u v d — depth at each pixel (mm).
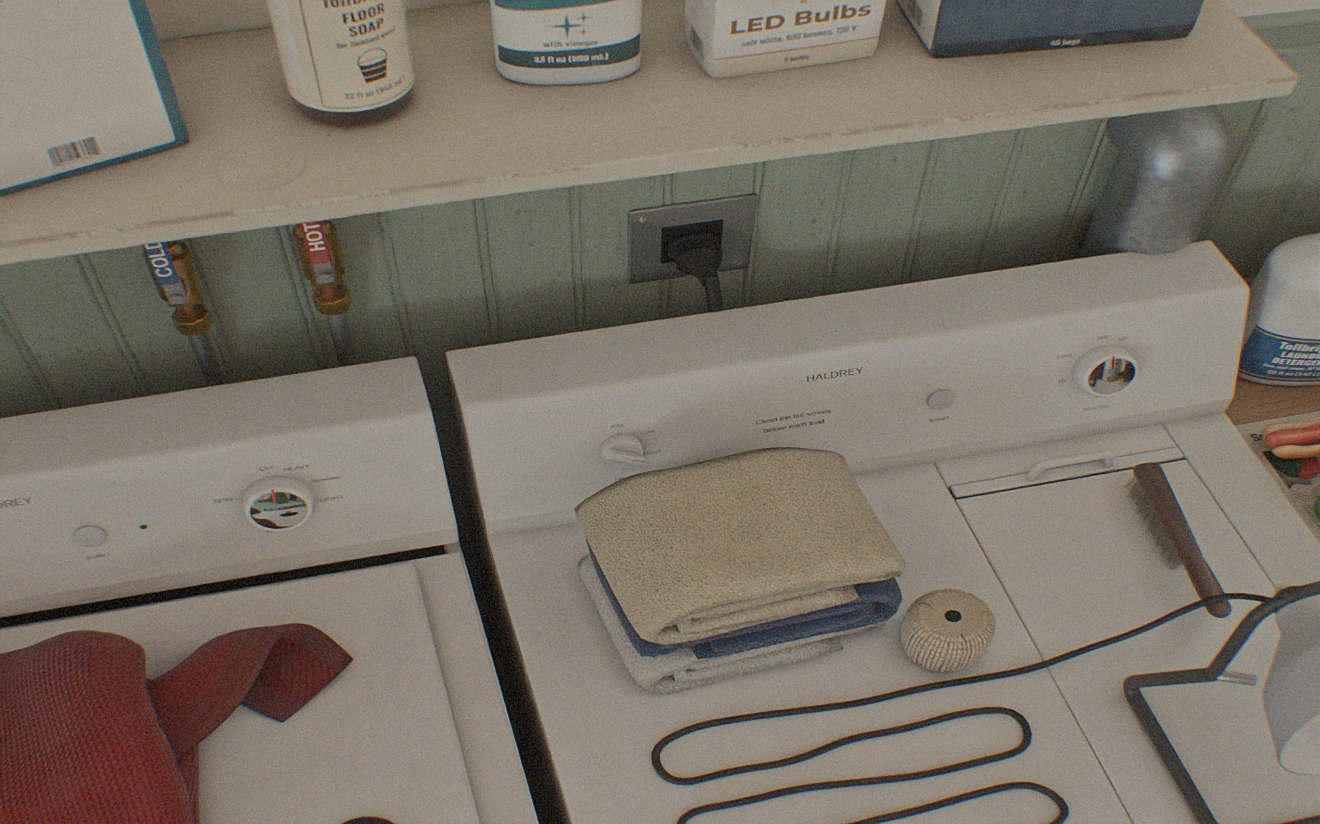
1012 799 1280
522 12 1036
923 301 1463
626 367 1399
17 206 1002
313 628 1368
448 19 1156
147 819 1171
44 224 990
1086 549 1461
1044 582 1434
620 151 1047
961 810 1273
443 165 1035
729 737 1318
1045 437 1542
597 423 1403
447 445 1692
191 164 1034
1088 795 1283
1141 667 1370
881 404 1463
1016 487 1515
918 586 1430
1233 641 1134
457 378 1387
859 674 1363
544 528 1471
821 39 1097
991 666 1370
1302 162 1595
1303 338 1559
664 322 1439
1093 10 1108
